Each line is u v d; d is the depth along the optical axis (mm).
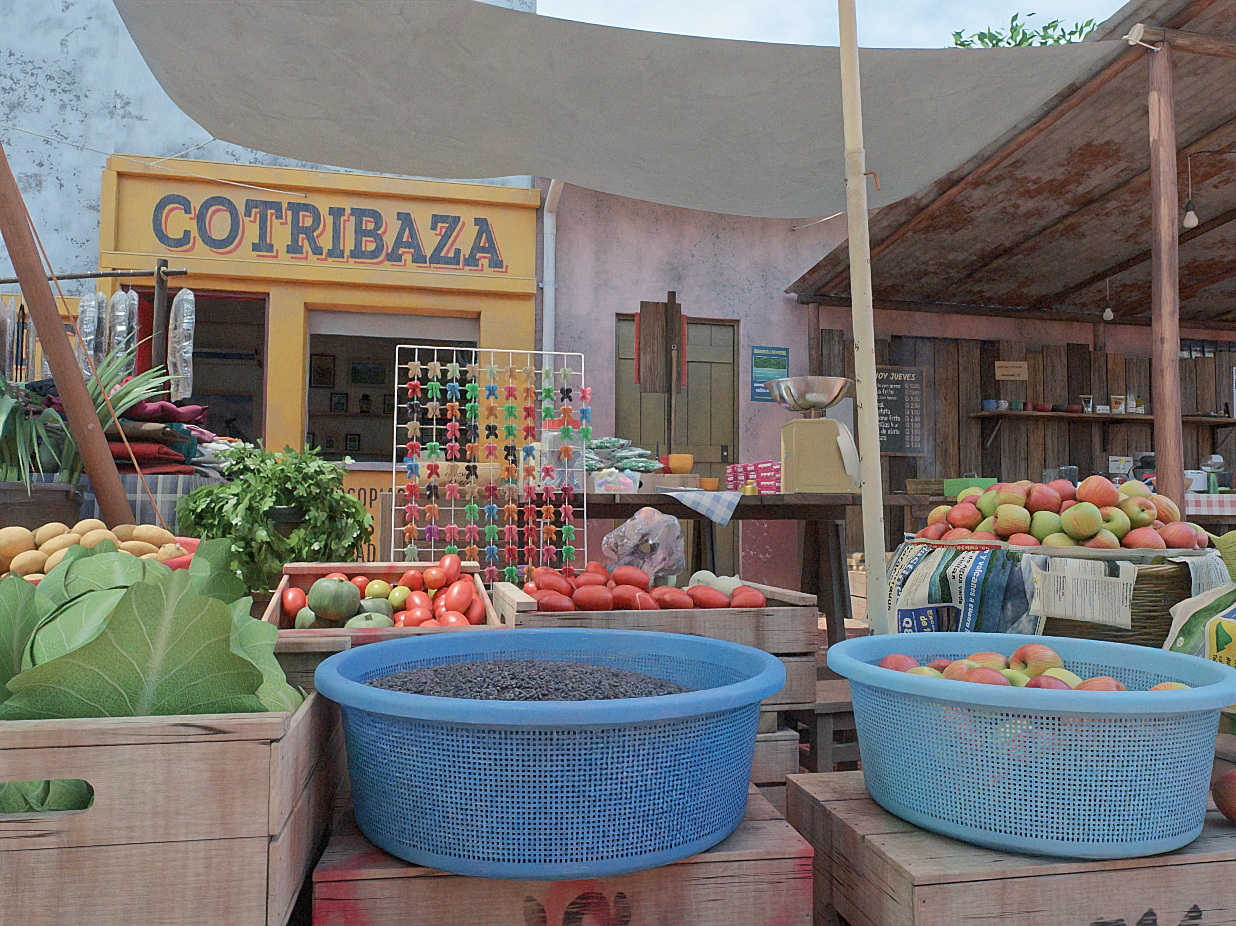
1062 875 1108
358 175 5678
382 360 9230
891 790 1253
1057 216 5097
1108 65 3655
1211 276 6119
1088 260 5782
